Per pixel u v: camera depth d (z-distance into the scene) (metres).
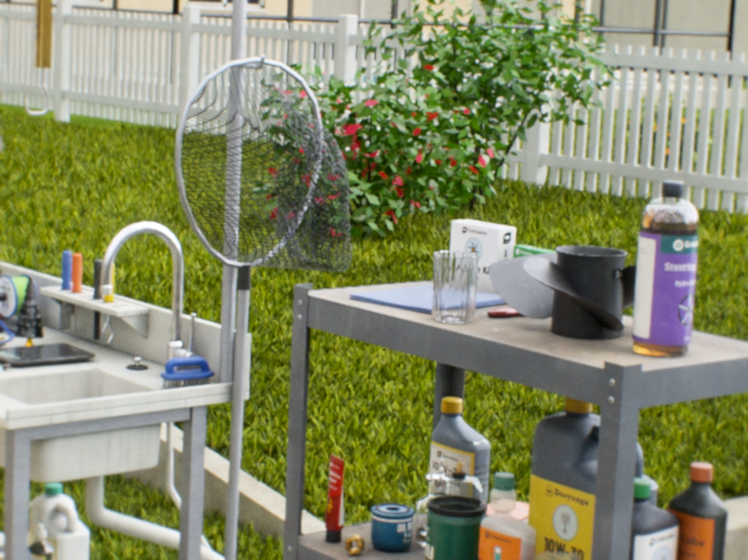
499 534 2.691
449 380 3.175
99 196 11.988
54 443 3.854
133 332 4.420
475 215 11.761
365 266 9.790
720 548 2.643
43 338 4.587
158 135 17.086
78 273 4.511
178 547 4.273
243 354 4.031
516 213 11.943
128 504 6.768
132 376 4.188
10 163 14.087
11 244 9.801
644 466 7.515
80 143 15.931
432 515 2.823
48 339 4.577
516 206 12.675
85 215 11.386
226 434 7.111
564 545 2.761
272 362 7.968
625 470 2.422
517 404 7.939
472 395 8.016
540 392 8.163
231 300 4.049
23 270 4.821
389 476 7.040
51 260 9.388
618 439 2.405
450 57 12.004
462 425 3.052
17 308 4.646
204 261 9.351
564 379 2.478
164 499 6.836
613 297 2.633
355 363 8.139
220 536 6.431
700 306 10.080
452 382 3.173
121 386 4.173
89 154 14.443
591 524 2.716
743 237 11.784
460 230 3.036
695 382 2.491
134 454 3.990
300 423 2.938
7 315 4.663
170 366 4.053
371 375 8.145
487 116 12.144
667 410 8.237
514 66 11.665
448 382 3.174
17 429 3.764
